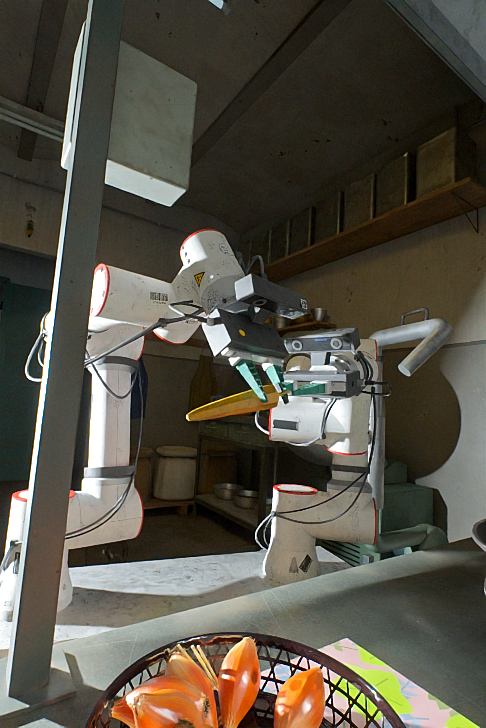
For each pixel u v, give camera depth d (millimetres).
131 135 511
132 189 561
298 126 2732
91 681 406
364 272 2789
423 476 2252
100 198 448
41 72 2263
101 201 448
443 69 2180
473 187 1973
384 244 2672
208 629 514
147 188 556
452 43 1164
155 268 3692
